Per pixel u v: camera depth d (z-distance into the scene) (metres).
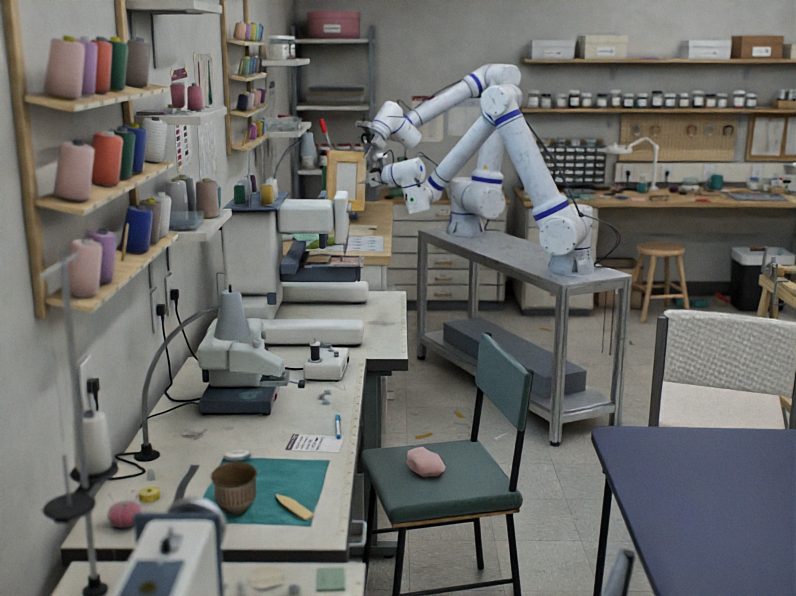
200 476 2.034
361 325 2.951
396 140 4.335
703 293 6.318
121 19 2.171
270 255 3.059
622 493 2.059
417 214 5.736
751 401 3.191
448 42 5.889
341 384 2.582
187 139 2.909
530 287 5.727
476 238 4.642
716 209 6.098
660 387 2.966
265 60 4.162
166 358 2.660
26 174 1.626
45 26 1.742
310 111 6.017
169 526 1.241
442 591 2.566
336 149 6.082
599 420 4.229
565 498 3.505
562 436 4.056
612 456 2.242
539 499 3.497
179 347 2.818
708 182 5.971
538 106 5.992
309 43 5.900
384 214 4.481
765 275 3.855
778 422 3.030
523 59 5.757
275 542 1.766
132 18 2.289
